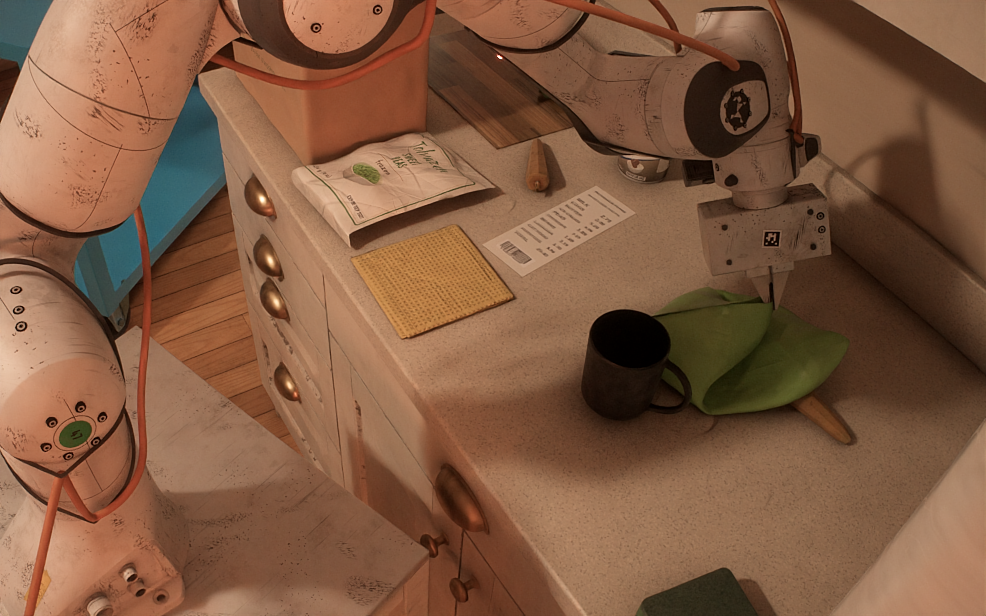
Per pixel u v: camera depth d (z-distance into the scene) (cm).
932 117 97.0
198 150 247.6
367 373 115.4
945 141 96.5
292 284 135.0
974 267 98.8
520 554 89.9
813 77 111.2
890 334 103.8
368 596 81.4
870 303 107.7
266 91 124.8
